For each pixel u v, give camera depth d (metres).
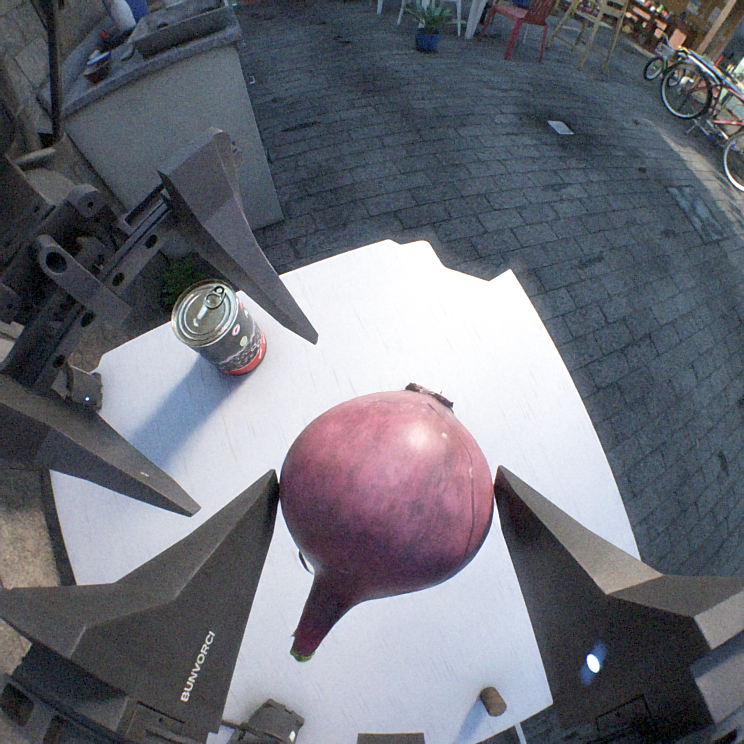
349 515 0.076
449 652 0.301
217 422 0.373
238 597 0.072
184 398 0.379
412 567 0.076
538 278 1.335
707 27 2.589
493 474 0.365
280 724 0.236
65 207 0.073
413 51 1.995
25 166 0.073
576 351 1.241
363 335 0.409
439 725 0.267
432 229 1.383
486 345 0.410
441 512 0.077
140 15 0.657
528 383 0.397
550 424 0.383
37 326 0.079
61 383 0.280
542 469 0.367
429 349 0.406
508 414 0.385
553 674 0.057
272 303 0.106
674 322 1.313
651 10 2.718
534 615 0.070
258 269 0.103
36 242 0.068
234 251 0.100
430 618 0.315
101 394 0.372
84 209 0.078
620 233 1.459
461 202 1.442
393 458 0.080
